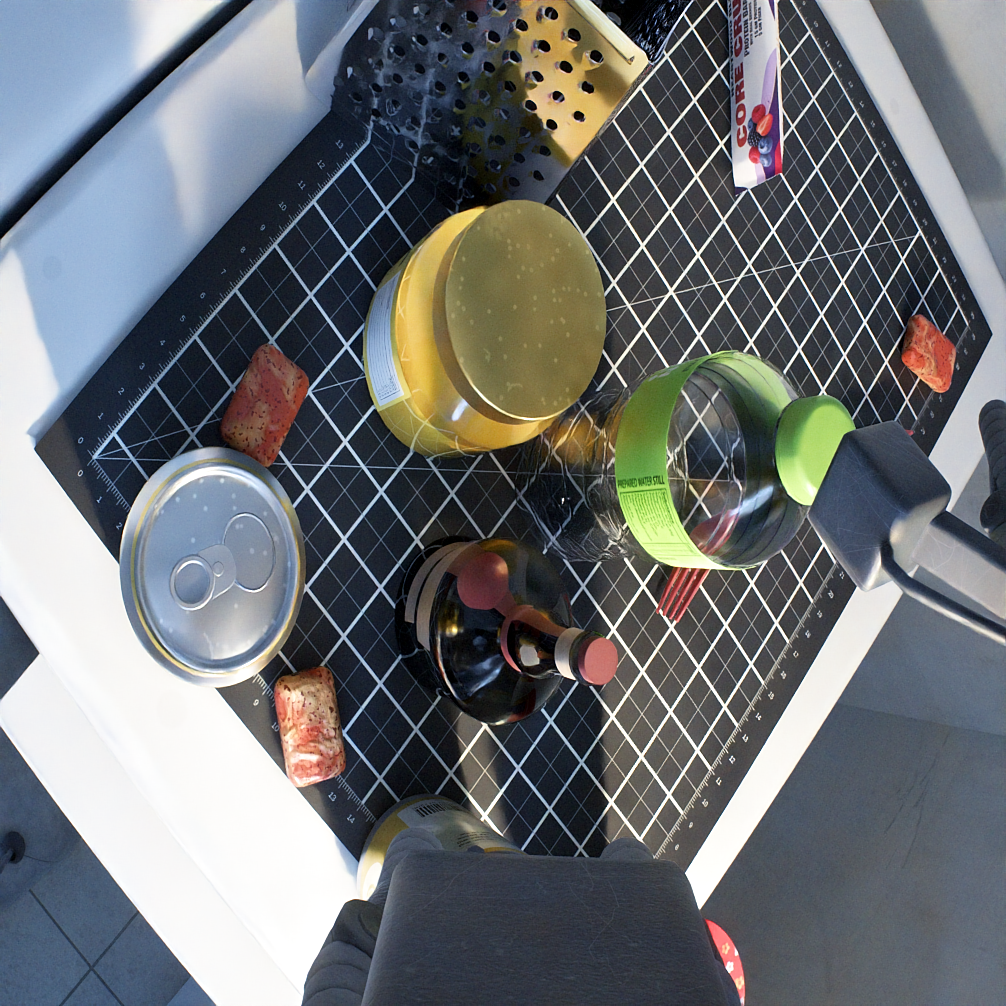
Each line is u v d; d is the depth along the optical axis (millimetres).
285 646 449
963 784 1183
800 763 1466
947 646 1181
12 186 412
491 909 91
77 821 434
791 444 313
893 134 606
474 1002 76
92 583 419
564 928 88
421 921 88
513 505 494
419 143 451
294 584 330
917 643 1232
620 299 519
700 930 89
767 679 552
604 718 511
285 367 437
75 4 417
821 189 575
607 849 214
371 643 465
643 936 87
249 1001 463
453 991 78
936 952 1037
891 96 606
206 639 321
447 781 478
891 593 595
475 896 93
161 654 322
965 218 631
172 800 432
